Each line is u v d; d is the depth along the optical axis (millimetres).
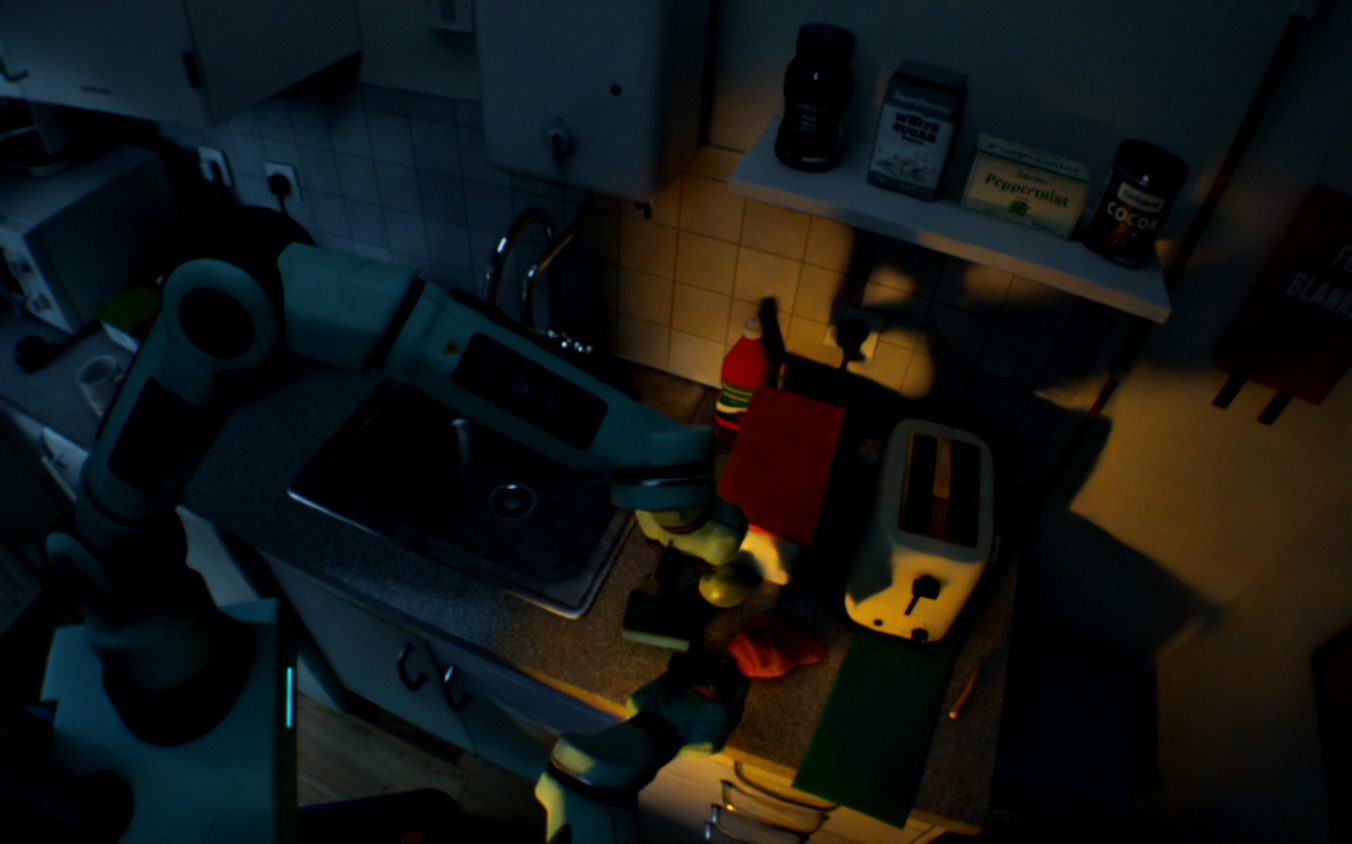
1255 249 833
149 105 906
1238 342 884
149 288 1328
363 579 1015
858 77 903
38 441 1442
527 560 1260
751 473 1039
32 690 1632
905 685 958
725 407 1244
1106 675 1368
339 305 479
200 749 702
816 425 1113
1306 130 714
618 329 1341
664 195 1119
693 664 748
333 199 1378
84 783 599
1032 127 859
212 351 475
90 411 1189
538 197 1205
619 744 656
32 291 1270
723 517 712
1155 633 1369
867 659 984
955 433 1036
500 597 1017
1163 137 798
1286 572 1079
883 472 991
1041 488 1239
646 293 1262
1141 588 1303
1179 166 723
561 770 616
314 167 1337
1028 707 1318
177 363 485
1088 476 1183
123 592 628
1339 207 717
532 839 1573
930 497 958
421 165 1244
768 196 846
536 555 1269
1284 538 1098
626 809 609
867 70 893
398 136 1217
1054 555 1332
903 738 905
